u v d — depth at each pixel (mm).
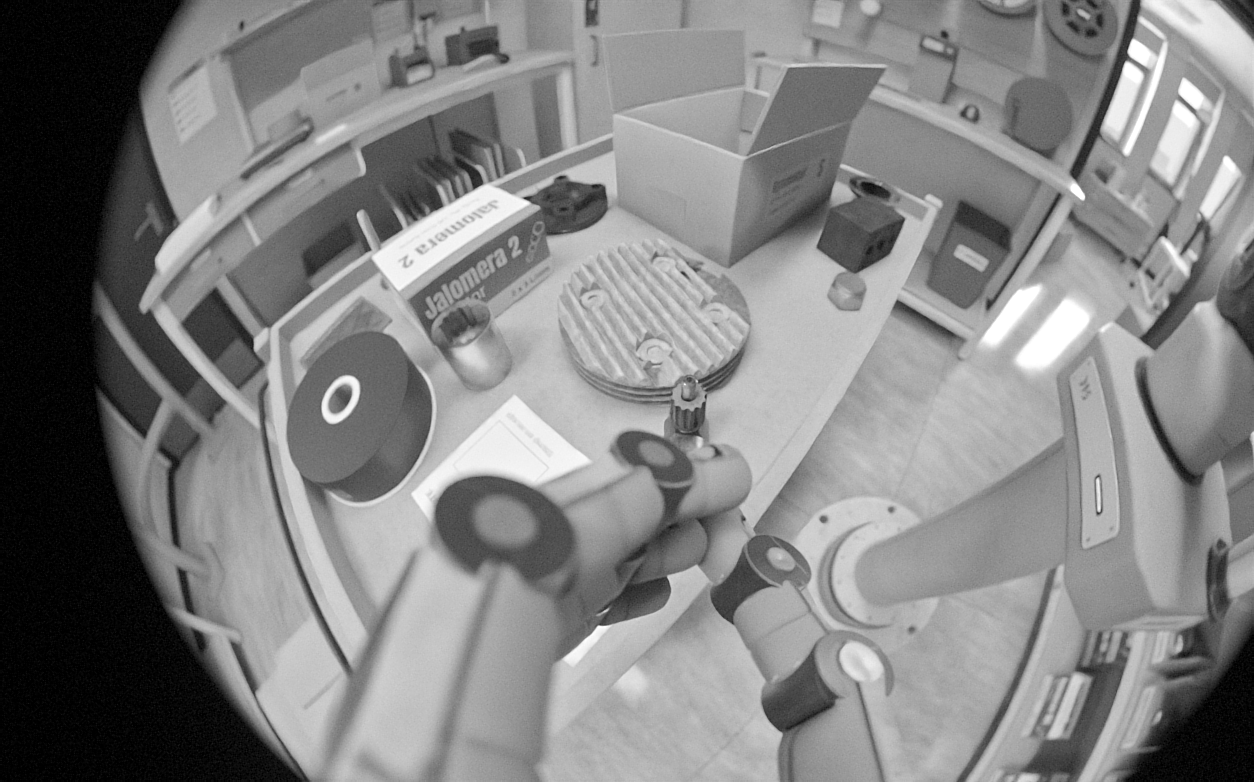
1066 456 237
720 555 69
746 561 65
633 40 302
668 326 254
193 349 331
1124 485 149
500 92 1549
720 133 471
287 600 413
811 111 284
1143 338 1124
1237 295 92
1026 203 1262
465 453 204
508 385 245
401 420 177
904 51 1197
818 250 386
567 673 127
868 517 920
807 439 213
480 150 1187
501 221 262
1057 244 1977
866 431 1166
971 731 437
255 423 586
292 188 541
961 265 1291
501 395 239
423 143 1357
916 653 664
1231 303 99
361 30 764
